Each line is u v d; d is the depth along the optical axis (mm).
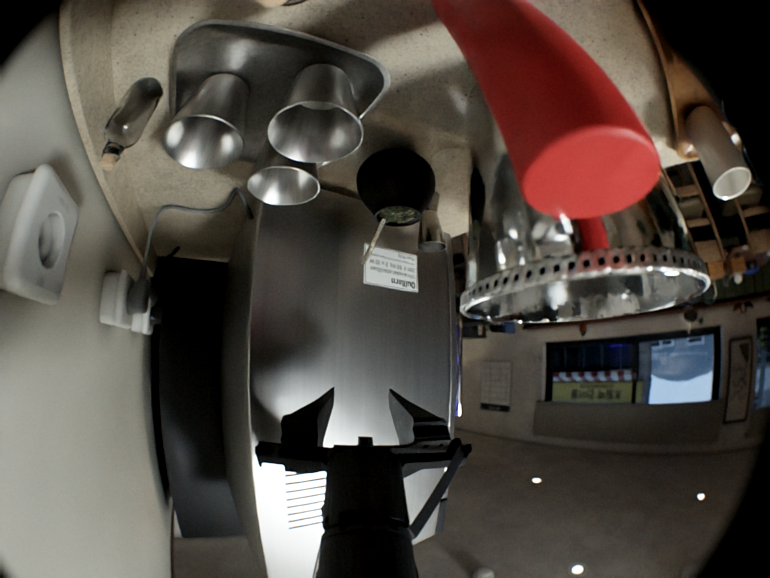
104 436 278
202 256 667
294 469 208
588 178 55
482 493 1611
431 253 460
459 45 77
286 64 166
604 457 1586
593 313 238
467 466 2156
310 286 344
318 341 342
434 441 193
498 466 2042
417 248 400
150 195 347
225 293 653
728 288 586
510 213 139
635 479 1021
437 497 159
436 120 238
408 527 140
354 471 163
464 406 3386
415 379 415
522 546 906
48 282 109
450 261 487
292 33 122
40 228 87
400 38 138
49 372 147
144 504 407
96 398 269
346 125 203
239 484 393
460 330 502
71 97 77
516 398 2742
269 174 277
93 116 120
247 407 294
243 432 324
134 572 204
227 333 529
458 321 505
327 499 155
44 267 101
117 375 379
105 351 320
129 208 321
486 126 162
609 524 748
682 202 569
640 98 93
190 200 388
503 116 64
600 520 827
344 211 379
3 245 60
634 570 314
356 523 136
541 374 2506
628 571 337
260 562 289
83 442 202
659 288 147
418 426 204
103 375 306
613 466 1364
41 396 127
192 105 143
